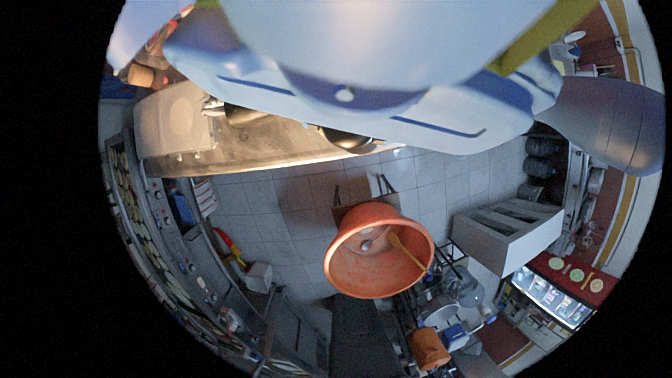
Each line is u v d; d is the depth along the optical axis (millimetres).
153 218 292
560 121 139
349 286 688
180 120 338
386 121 82
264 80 65
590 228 981
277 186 1241
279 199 1243
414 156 1505
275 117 385
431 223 1569
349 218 833
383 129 92
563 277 899
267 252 1201
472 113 60
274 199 1233
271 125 438
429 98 56
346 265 812
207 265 538
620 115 59
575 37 710
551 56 754
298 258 1270
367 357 578
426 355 645
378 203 954
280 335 680
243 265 1069
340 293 1352
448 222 1617
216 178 1100
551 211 1188
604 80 80
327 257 619
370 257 965
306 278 1281
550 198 1678
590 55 963
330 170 1342
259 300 941
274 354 411
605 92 75
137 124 263
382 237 1012
